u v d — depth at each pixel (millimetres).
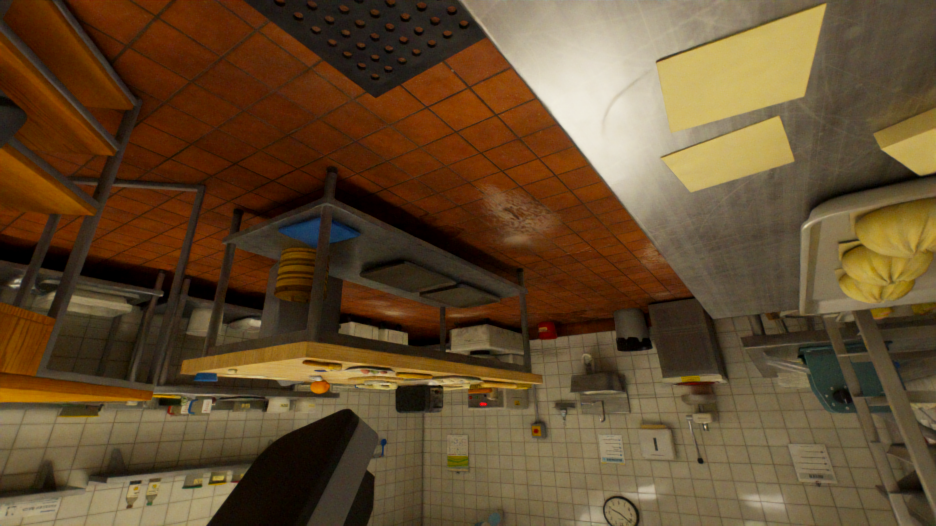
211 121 1446
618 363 4337
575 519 4085
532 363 4838
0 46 870
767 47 206
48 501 2394
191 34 1120
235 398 3070
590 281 3268
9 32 872
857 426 3252
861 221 372
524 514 4351
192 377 3366
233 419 3536
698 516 3591
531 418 4637
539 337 4601
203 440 3318
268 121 1451
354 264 2286
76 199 1084
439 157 1670
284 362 1458
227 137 1530
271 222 1801
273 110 1400
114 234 2301
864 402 1202
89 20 1076
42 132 1129
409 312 4130
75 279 1096
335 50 1164
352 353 1505
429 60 1205
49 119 1081
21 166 929
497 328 4492
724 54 209
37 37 1052
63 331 2813
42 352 1002
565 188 1916
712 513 3548
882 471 1140
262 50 1172
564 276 3138
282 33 1122
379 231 1887
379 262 2264
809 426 3399
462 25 1108
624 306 4050
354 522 63
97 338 2947
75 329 2864
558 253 2688
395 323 4601
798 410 3467
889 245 362
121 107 1291
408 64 1215
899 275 425
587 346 4564
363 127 1490
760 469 3474
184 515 3097
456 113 1430
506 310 4121
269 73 1250
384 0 1027
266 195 1930
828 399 1519
